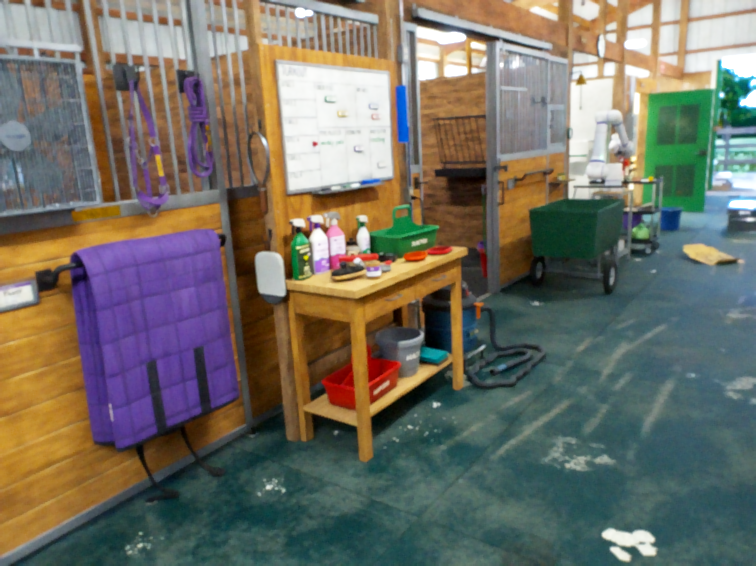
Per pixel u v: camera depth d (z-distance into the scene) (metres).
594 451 2.780
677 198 10.113
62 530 2.336
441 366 3.403
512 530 2.260
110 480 2.491
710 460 2.653
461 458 2.784
